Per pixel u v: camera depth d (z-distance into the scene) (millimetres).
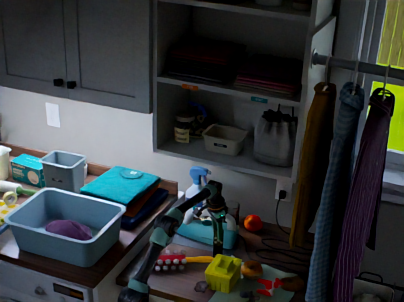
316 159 1811
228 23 2136
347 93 1701
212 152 2158
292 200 2436
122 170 2385
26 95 2585
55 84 2074
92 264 1984
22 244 2002
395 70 1675
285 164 2093
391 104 1762
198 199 1931
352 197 1607
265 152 2092
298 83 1933
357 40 2029
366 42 2116
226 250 2297
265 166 2096
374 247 2231
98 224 2175
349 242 1712
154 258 1764
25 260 1977
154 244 1767
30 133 2684
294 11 1805
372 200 1967
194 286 2085
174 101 2193
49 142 2675
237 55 2033
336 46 2054
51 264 1974
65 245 1932
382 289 2387
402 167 2311
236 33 2146
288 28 2080
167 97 2123
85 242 1891
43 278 2013
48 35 2028
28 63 2111
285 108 2234
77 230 2047
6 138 2745
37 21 2013
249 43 2150
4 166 2420
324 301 1874
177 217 1816
